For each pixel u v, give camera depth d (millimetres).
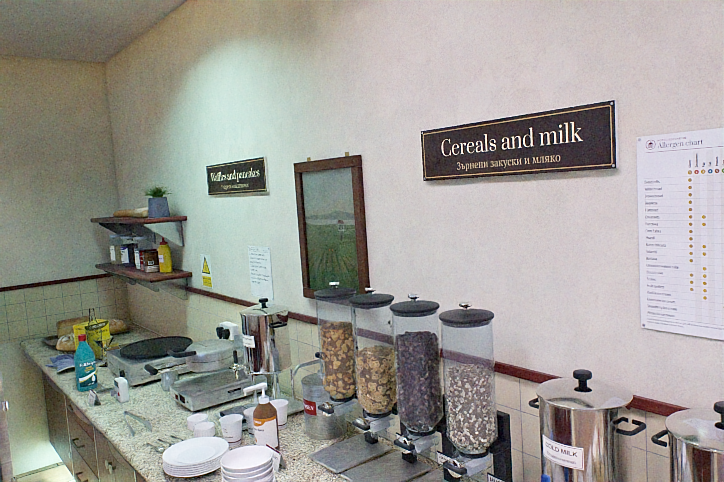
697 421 1056
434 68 1748
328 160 2183
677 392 1286
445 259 1796
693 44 1187
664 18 1225
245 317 2321
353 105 2068
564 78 1419
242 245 2860
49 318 4122
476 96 1635
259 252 2724
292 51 2335
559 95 1434
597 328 1420
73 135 4185
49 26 3351
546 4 1436
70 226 4192
